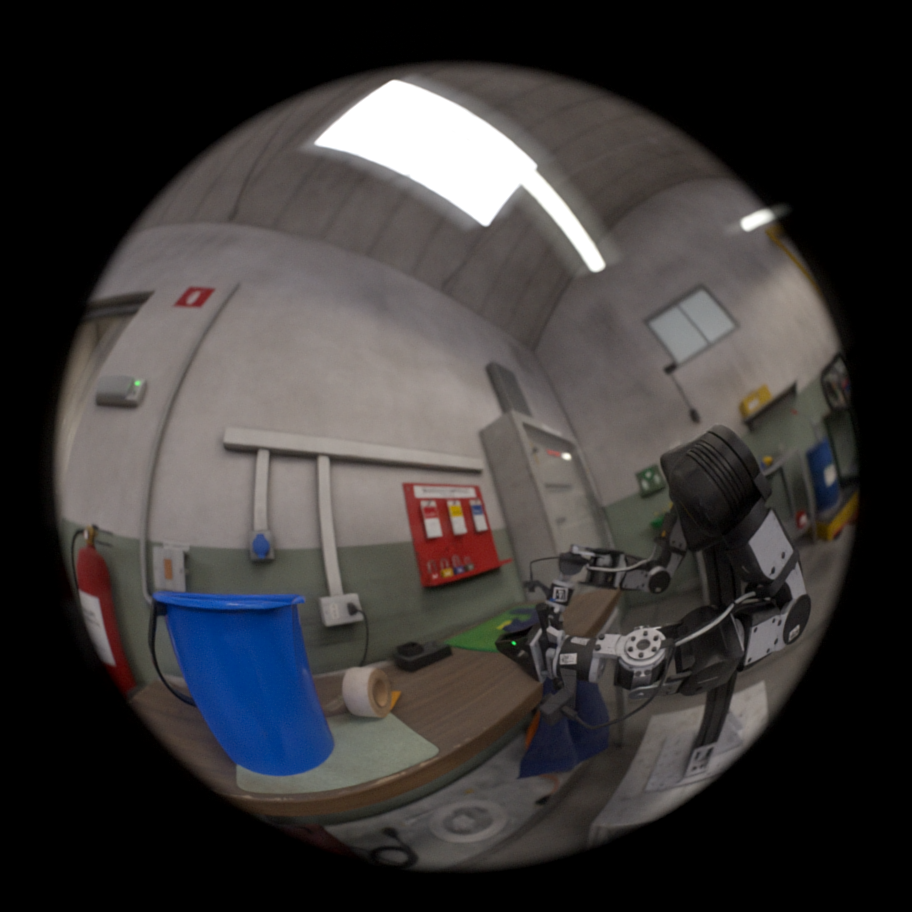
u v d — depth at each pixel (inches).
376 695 13.34
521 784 13.82
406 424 46.30
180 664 3.64
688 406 74.19
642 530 87.95
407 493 39.79
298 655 9.13
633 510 92.30
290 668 7.94
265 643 7.40
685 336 71.91
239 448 24.26
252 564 20.88
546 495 48.49
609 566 18.15
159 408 16.09
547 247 95.61
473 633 31.06
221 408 23.86
